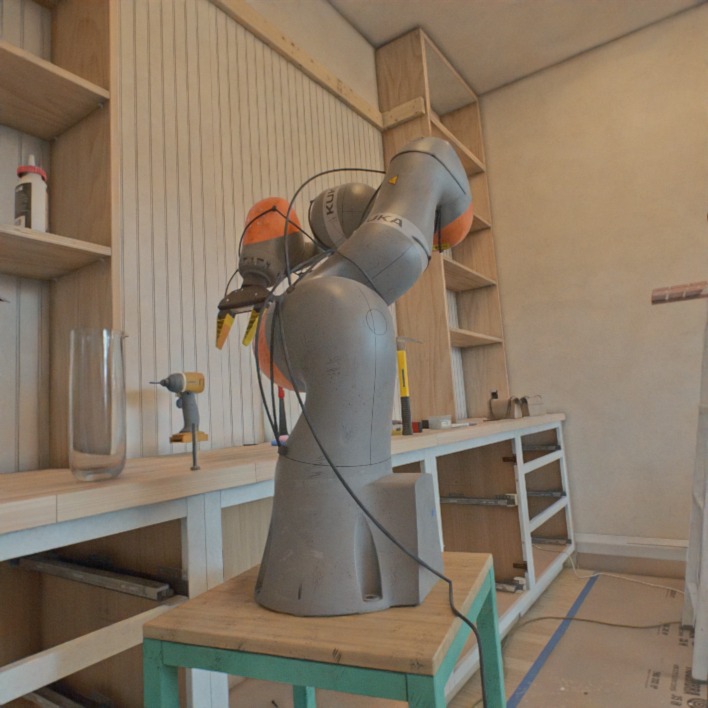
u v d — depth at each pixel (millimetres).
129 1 1670
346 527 656
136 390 1523
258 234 1134
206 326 1769
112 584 954
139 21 1693
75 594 1147
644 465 2906
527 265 3348
